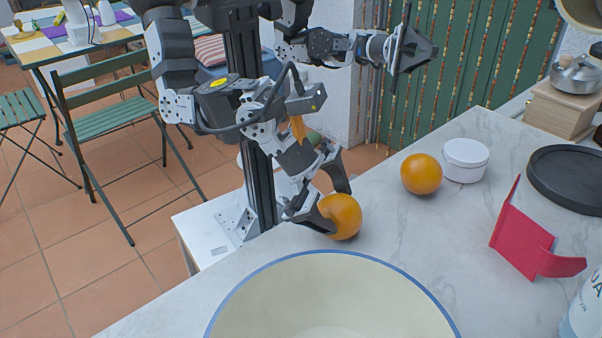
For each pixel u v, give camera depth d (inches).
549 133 33.27
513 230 22.12
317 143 91.47
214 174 85.80
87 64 119.19
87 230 74.14
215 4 29.01
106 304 61.37
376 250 24.26
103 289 63.59
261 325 19.11
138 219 75.89
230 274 23.32
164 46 26.57
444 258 23.56
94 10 87.99
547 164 29.05
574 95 33.52
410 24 72.76
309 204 20.97
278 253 24.41
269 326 19.28
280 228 26.05
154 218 75.91
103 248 70.45
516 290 21.64
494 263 23.11
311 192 21.99
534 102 35.34
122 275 65.62
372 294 19.74
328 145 24.58
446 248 24.14
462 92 70.14
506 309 20.77
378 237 25.07
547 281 21.99
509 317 20.41
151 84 122.48
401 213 26.65
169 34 26.84
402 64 30.14
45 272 66.76
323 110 91.86
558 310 20.59
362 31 33.24
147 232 73.09
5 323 59.47
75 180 86.25
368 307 19.69
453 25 66.30
